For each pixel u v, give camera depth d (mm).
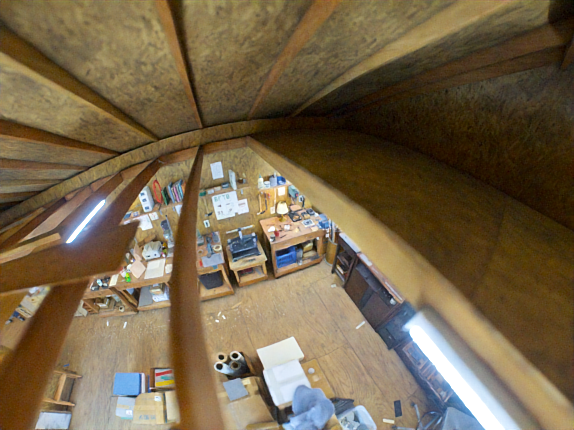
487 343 149
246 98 1424
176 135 1871
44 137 435
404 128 1566
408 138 1566
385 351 1658
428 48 544
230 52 684
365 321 2132
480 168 859
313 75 1121
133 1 187
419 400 945
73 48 201
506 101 465
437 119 1126
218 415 179
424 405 871
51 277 267
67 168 986
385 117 1764
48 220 731
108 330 1691
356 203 590
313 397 682
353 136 1893
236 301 2595
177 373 184
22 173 545
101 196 1174
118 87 562
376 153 1217
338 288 2715
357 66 921
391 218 506
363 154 1162
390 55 647
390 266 471
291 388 792
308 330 2145
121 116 815
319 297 2609
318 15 396
